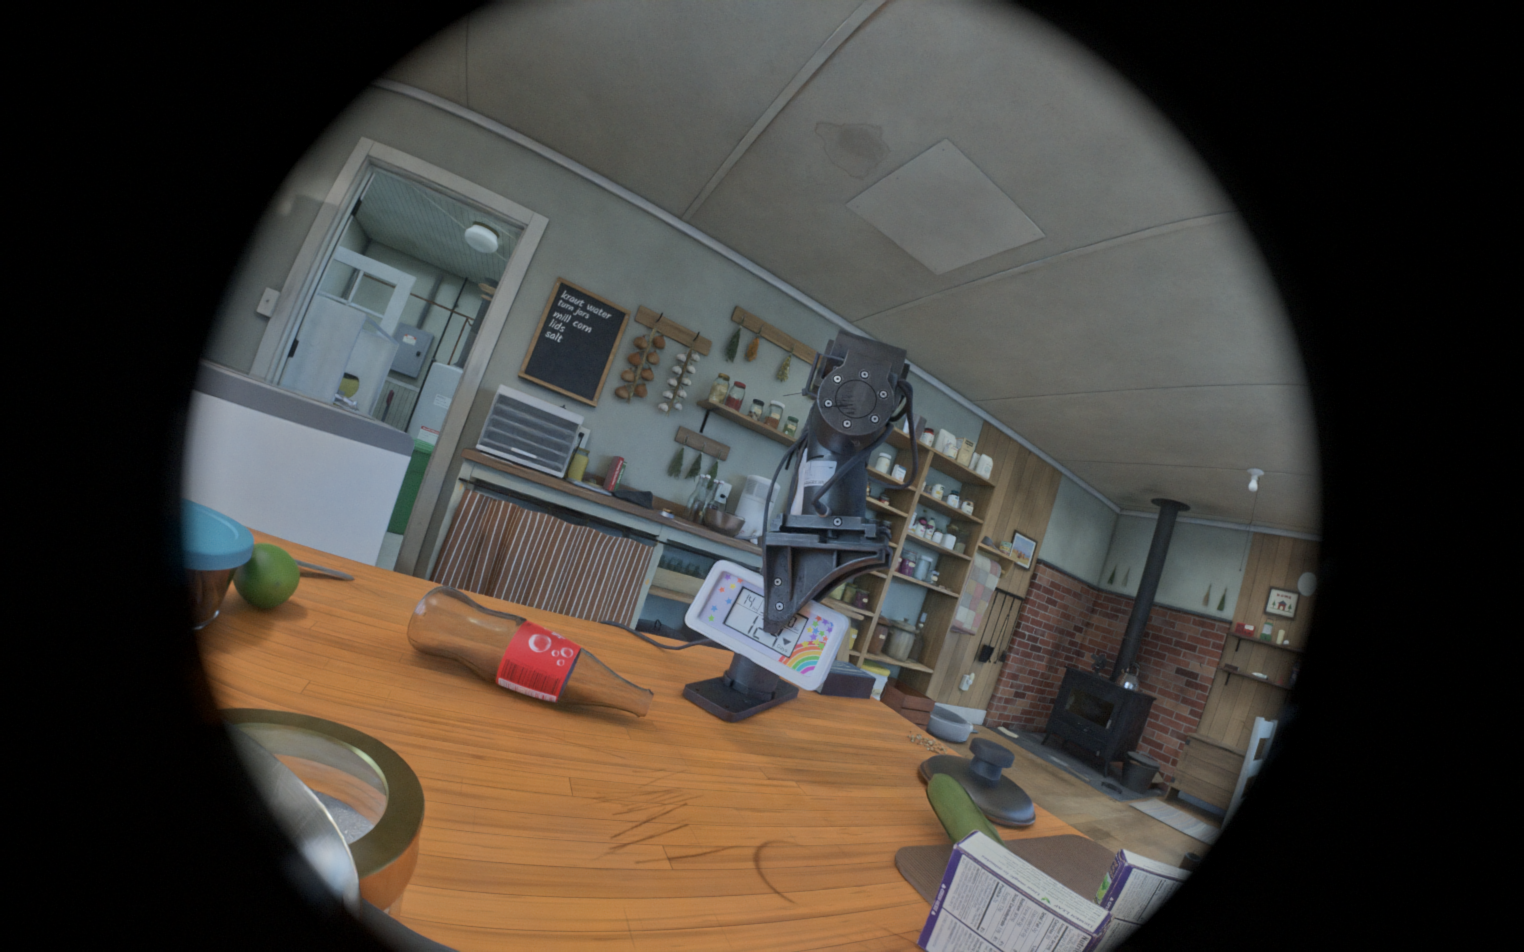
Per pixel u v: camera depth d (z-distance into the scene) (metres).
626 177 2.364
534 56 1.668
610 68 1.664
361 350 3.137
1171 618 4.087
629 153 2.165
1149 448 3.234
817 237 2.373
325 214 1.902
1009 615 4.150
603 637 0.636
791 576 0.417
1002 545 3.945
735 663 0.590
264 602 0.337
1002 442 3.924
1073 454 3.924
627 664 0.570
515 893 0.205
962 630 3.760
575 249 2.427
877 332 3.143
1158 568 4.022
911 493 3.218
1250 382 2.032
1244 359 1.906
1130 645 4.009
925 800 0.465
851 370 0.370
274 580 0.337
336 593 0.443
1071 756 4.010
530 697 0.405
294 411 1.090
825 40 1.316
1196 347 2.012
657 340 2.570
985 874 0.232
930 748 0.635
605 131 2.050
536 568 1.971
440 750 0.288
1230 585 3.767
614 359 2.578
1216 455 2.889
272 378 1.951
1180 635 3.975
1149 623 4.242
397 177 2.078
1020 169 1.538
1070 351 2.511
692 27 1.396
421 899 0.178
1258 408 2.186
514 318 2.347
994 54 1.162
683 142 1.988
